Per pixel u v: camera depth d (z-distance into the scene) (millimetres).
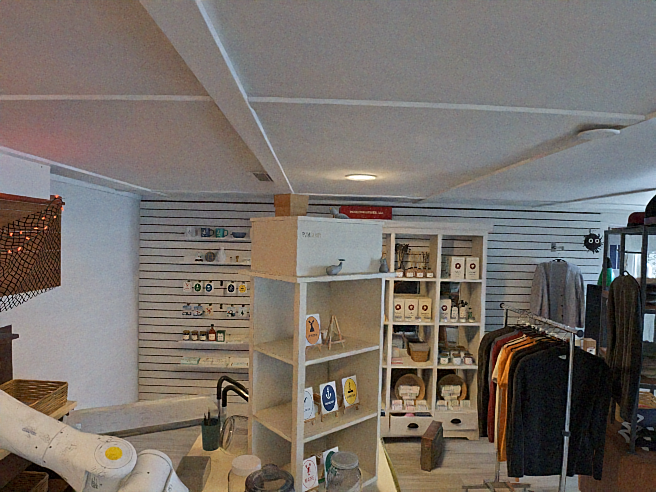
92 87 1067
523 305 4208
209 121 1388
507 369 2364
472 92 1052
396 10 681
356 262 1276
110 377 3554
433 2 652
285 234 1166
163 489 767
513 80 960
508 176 2369
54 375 2751
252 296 1295
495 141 1558
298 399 1126
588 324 4078
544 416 2197
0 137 1634
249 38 793
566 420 2120
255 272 1227
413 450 3697
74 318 2993
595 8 640
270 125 1426
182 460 1356
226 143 1718
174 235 4118
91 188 3155
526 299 4207
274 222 1207
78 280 3040
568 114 1153
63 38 789
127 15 707
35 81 1019
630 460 2121
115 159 2122
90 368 3222
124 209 3772
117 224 3643
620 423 2534
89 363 3207
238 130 1434
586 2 626
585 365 2186
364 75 966
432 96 1094
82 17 711
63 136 1619
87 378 3177
